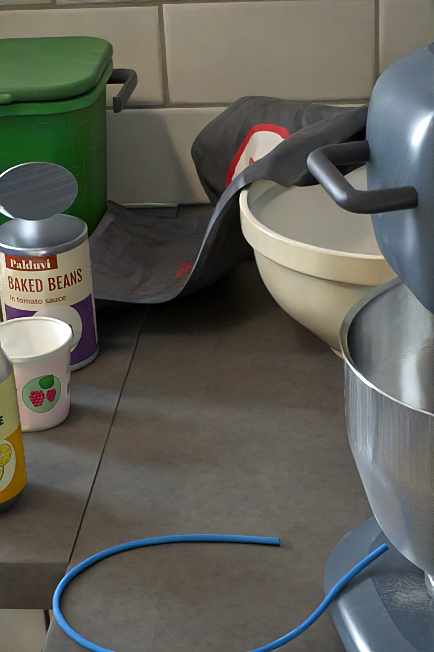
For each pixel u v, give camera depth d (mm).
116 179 1511
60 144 1280
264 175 1198
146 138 1489
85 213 1327
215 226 1211
